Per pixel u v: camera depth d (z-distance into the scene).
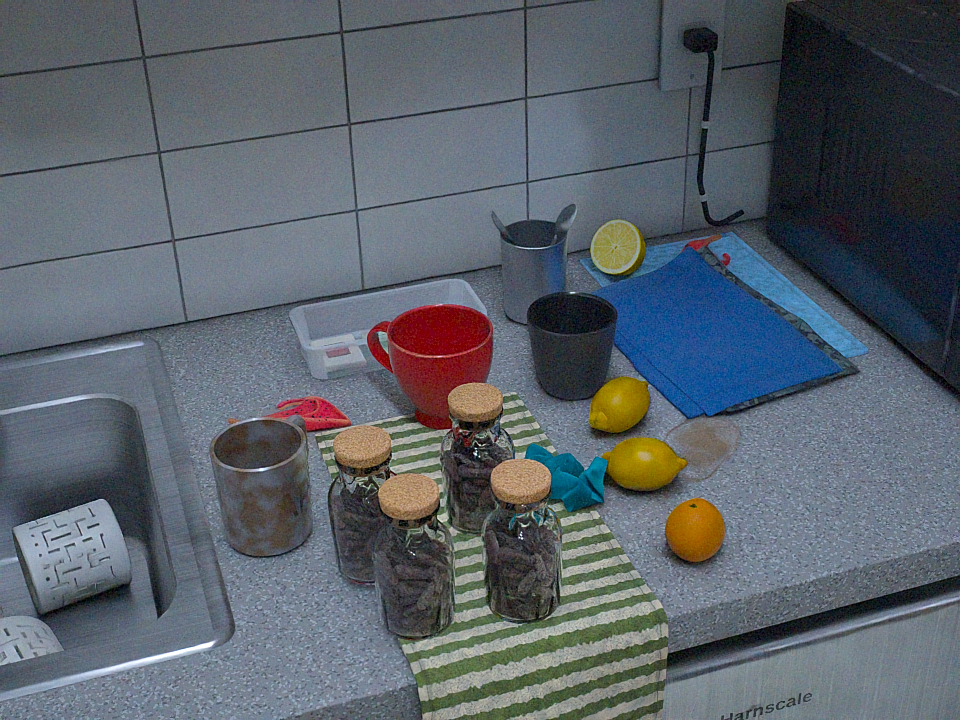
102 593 1.377
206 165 1.417
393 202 1.508
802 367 1.360
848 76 1.391
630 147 1.572
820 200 1.490
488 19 1.439
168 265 1.458
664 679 1.096
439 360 1.236
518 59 1.473
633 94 1.540
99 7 1.306
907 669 1.209
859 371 1.373
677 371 1.362
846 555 1.133
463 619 1.074
